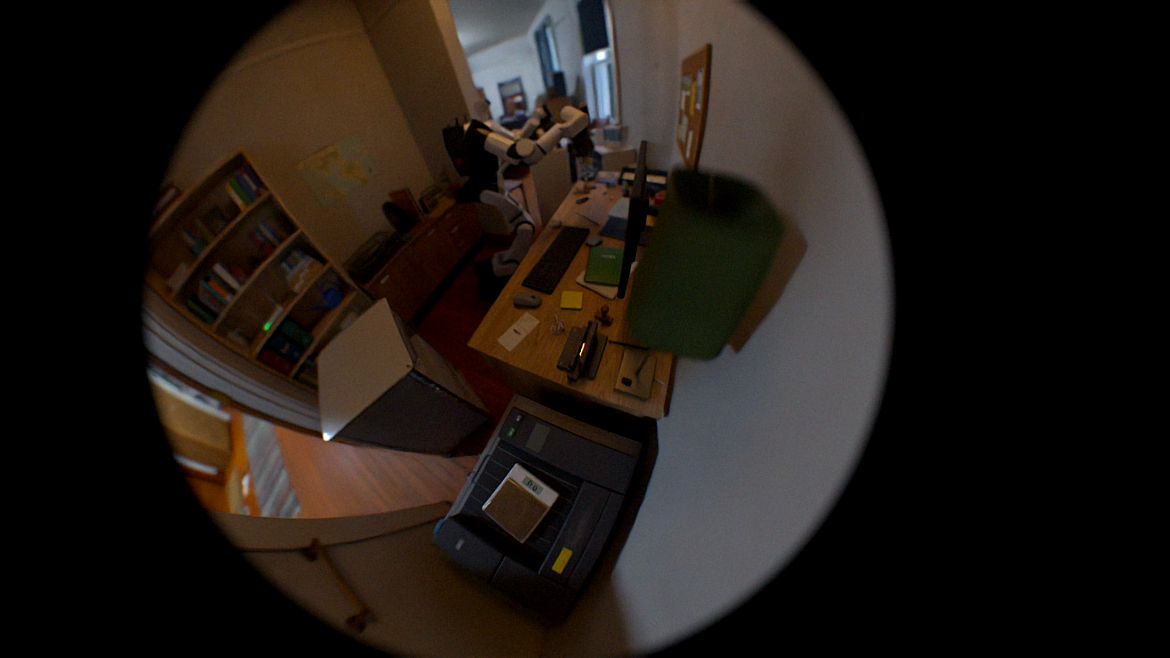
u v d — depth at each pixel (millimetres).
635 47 1028
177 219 360
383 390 572
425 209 1811
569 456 453
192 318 459
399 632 153
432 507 837
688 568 118
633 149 1727
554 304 782
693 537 150
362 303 1668
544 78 3196
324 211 1232
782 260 169
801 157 115
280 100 667
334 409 560
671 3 509
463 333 1755
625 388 525
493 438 653
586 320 707
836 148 61
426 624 208
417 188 1892
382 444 689
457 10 1512
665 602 101
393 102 1353
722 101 318
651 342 260
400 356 640
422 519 691
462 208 1921
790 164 138
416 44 925
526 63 3683
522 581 278
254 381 668
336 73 872
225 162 458
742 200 187
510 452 524
